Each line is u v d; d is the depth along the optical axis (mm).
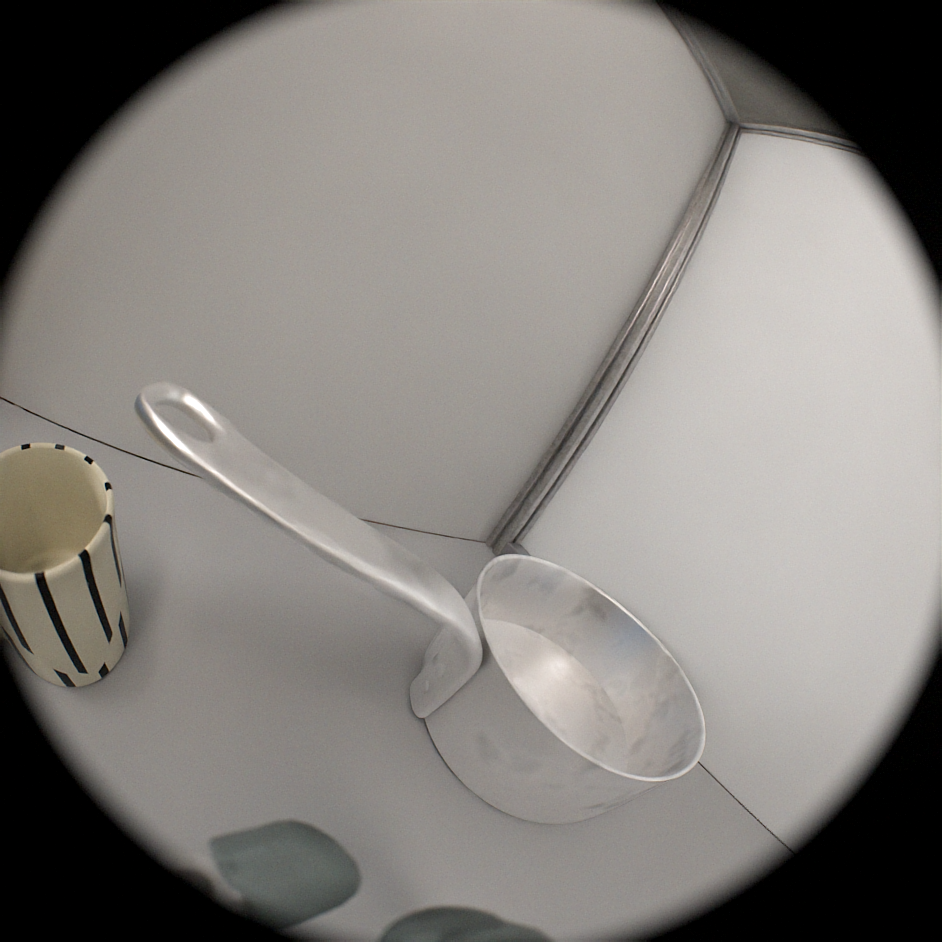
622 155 218
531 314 287
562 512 393
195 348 155
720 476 263
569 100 157
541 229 240
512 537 407
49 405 81
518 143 178
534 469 408
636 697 205
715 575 241
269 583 169
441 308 242
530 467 401
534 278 267
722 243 284
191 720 66
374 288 207
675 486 299
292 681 121
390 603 225
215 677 93
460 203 196
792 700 129
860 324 134
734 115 182
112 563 60
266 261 155
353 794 81
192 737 60
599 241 275
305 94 86
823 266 164
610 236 277
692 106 183
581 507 376
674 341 331
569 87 145
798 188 160
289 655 134
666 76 138
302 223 153
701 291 308
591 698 220
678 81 145
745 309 260
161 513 142
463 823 86
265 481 81
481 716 115
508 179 198
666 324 343
